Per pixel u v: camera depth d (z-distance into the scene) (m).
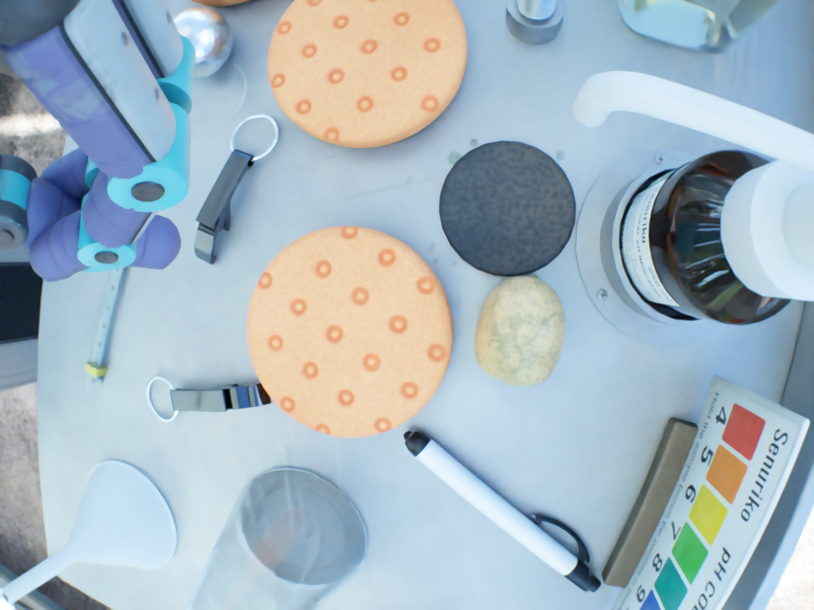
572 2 0.229
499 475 0.257
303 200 0.263
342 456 0.271
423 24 0.220
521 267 0.245
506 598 0.262
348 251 0.235
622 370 0.242
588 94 0.074
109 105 0.058
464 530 0.263
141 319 0.287
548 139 0.239
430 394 0.235
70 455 0.309
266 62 0.261
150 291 0.284
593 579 0.244
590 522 0.251
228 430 0.282
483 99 0.243
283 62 0.233
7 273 0.622
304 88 0.232
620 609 0.232
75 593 1.325
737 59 0.215
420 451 0.250
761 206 0.111
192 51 0.087
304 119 0.234
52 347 0.304
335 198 0.260
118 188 0.076
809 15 0.201
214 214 0.254
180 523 0.295
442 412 0.260
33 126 1.199
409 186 0.253
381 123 0.227
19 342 0.658
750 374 0.229
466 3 0.239
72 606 1.339
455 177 0.247
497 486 0.258
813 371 0.200
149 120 0.066
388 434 0.265
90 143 0.063
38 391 0.310
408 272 0.231
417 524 0.267
